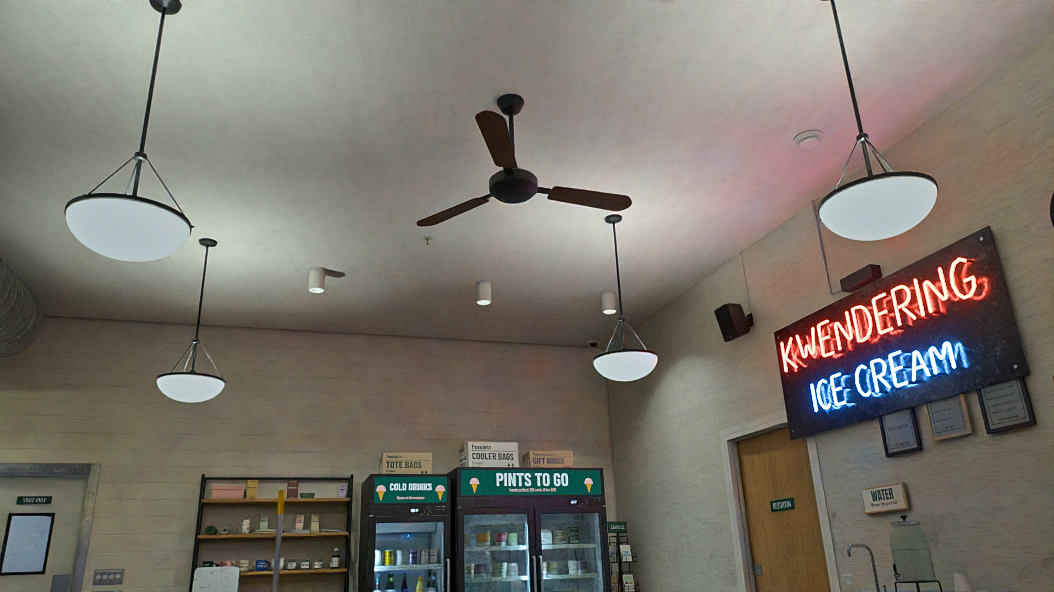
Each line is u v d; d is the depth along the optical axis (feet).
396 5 10.235
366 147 13.567
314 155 13.757
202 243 16.933
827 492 15.166
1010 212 11.726
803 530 16.127
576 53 11.321
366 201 15.502
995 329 11.684
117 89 11.732
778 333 16.848
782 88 12.345
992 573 11.573
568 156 14.117
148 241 8.637
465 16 10.485
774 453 17.261
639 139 13.649
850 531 14.484
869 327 14.027
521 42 11.041
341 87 11.891
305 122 12.760
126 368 21.348
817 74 12.025
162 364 21.675
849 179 15.214
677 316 21.550
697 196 15.831
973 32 11.201
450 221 16.516
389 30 10.696
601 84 12.065
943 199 12.961
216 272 18.724
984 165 12.233
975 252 12.127
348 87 11.898
